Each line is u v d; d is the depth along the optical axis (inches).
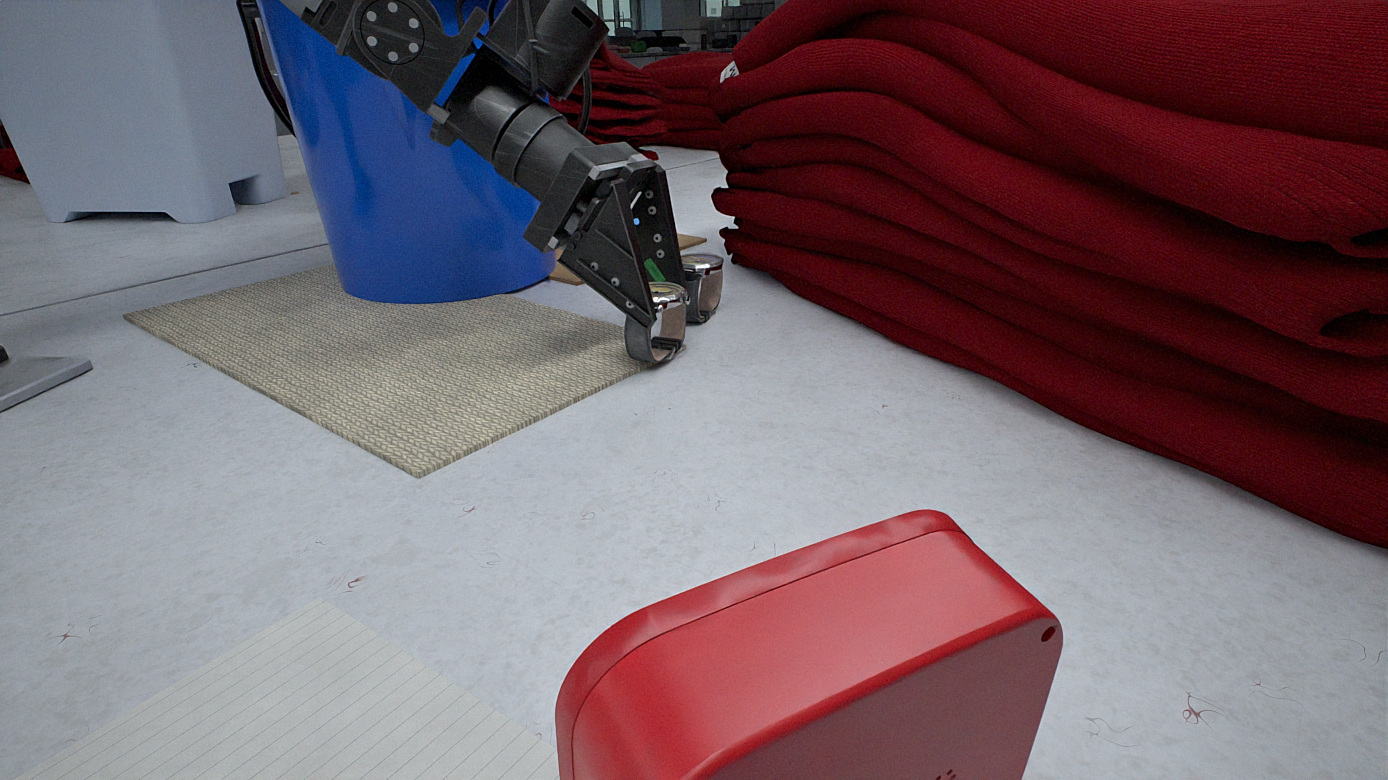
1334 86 13.34
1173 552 14.18
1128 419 16.88
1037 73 17.57
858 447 17.95
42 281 31.85
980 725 6.91
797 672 5.86
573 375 21.64
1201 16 15.16
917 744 6.49
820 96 23.49
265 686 11.67
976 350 20.26
